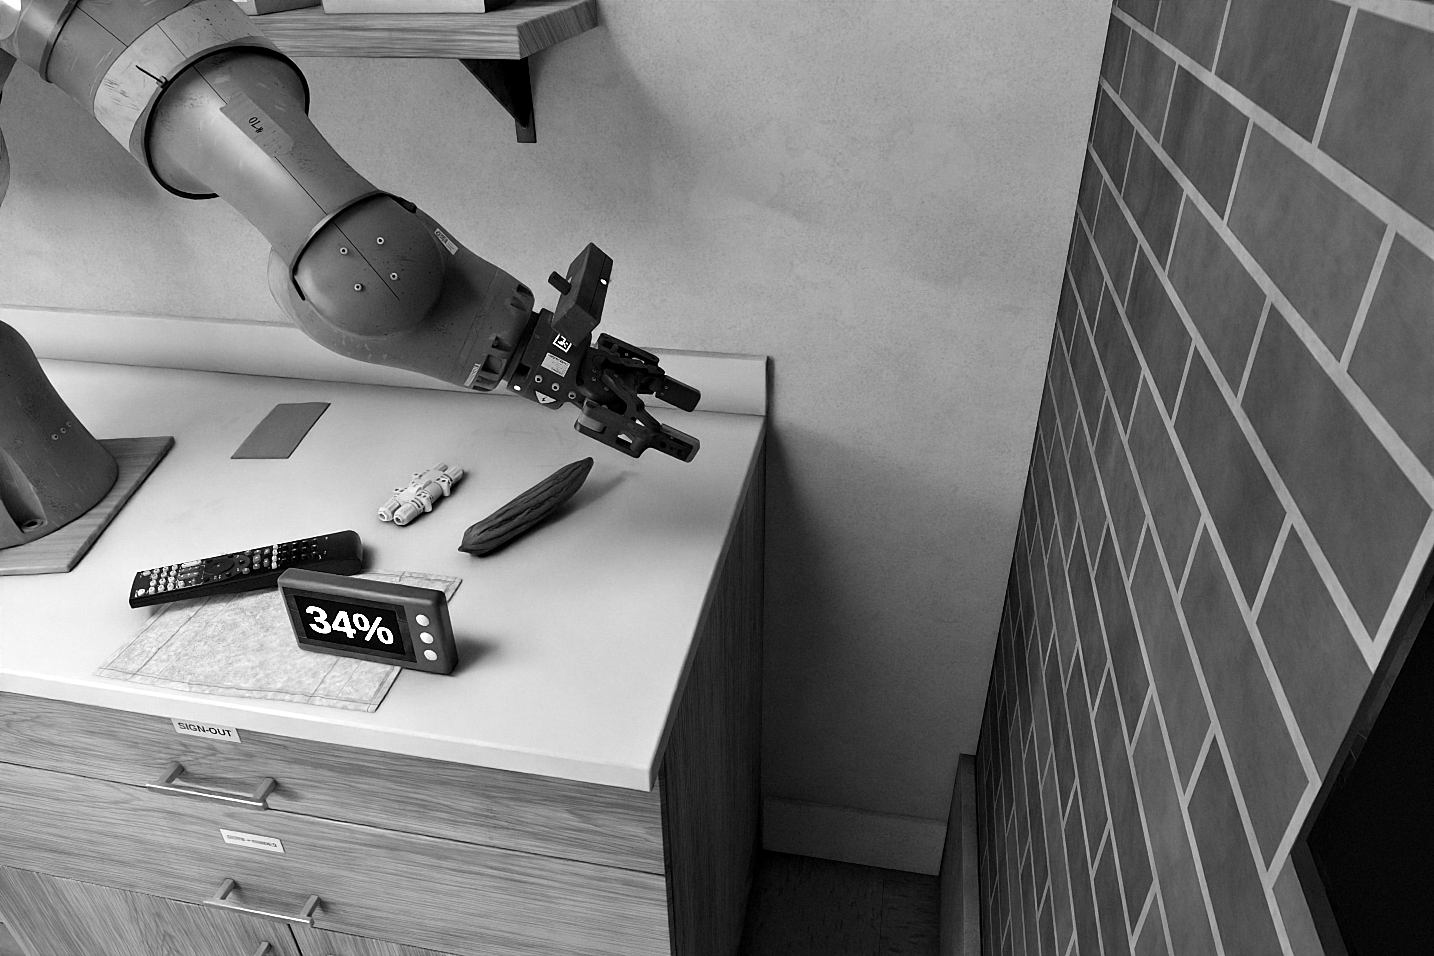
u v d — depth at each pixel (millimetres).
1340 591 387
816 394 1276
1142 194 783
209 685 859
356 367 1368
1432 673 239
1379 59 392
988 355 1202
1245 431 508
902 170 1106
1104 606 785
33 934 1222
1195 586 565
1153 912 583
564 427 1265
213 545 1046
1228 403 538
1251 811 453
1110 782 714
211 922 1112
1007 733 1244
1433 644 240
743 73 1083
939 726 1543
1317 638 403
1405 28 372
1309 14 469
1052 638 998
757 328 1242
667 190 1170
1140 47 835
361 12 966
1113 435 810
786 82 1079
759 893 1688
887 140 1091
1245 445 506
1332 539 398
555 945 996
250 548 1041
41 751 992
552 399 798
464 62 986
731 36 1065
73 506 1069
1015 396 1224
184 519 1090
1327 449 410
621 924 953
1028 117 1051
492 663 884
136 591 932
